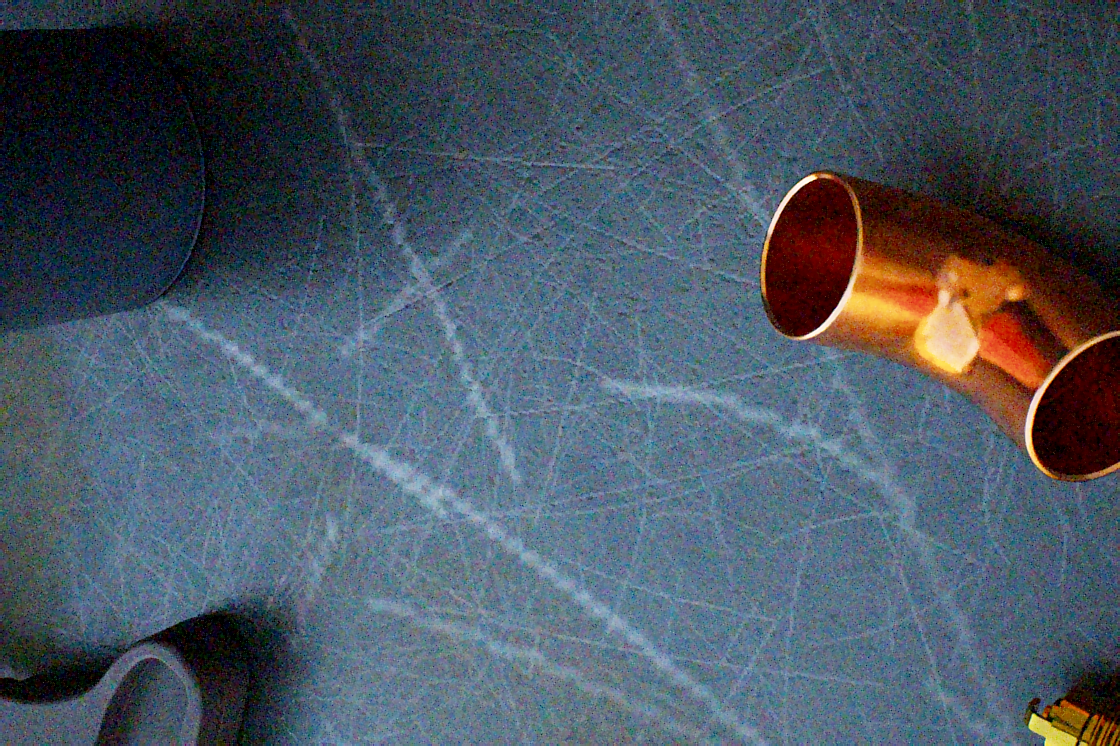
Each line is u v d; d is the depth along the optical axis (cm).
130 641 27.9
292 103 24.6
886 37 20.2
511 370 23.5
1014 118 19.6
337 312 24.8
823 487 21.4
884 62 20.2
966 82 19.8
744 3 21.0
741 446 21.9
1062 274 18.3
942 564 20.8
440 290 23.8
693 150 21.6
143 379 26.9
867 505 21.2
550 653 23.8
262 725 26.7
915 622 21.1
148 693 26.7
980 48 19.6
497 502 23.9
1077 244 19.4
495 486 23.9
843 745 21.8
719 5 21.1
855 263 18.0
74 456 27.9
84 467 27.8
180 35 25.5
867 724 21.6
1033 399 17.5
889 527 21.1
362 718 25.7
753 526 22.0
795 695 22.0
